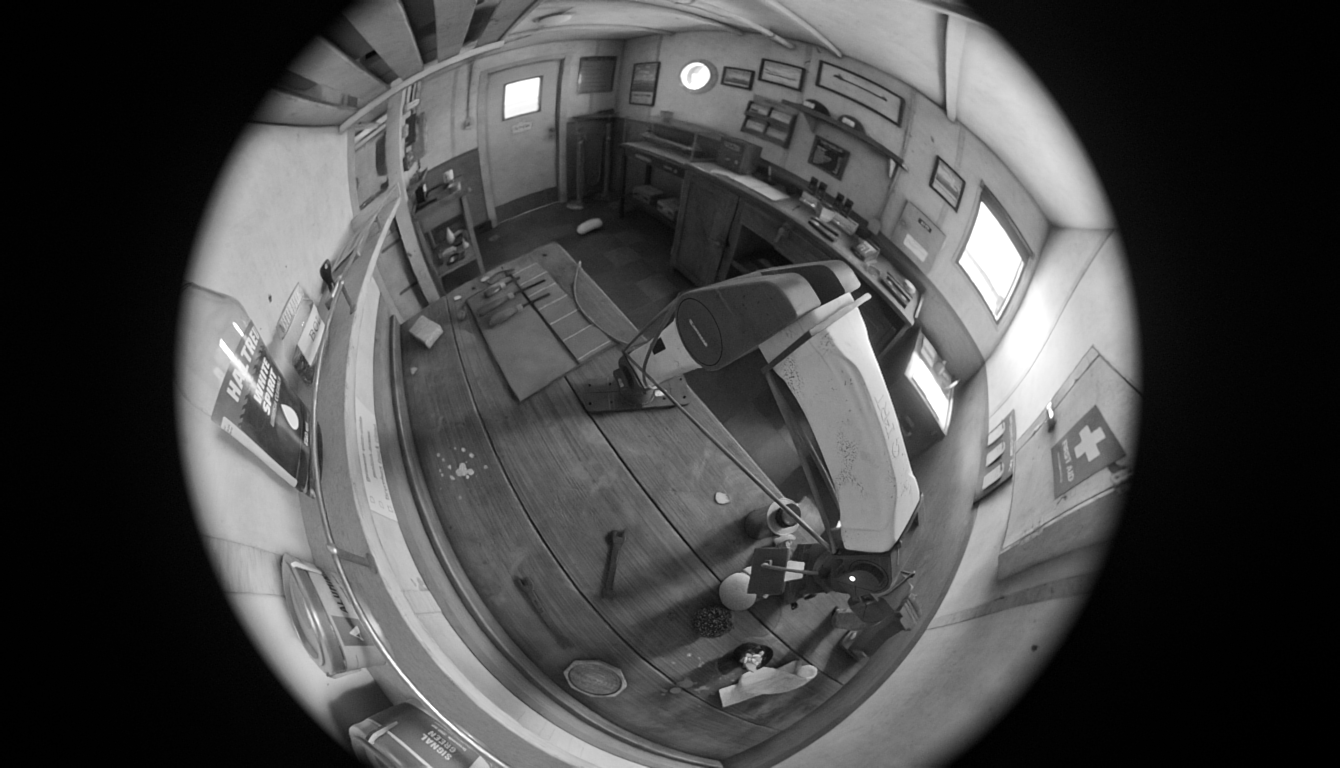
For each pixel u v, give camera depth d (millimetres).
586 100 1812
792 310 138
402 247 1192
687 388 610
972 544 234
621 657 313
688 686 276
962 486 505
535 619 333
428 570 258
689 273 1990
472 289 715
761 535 416
